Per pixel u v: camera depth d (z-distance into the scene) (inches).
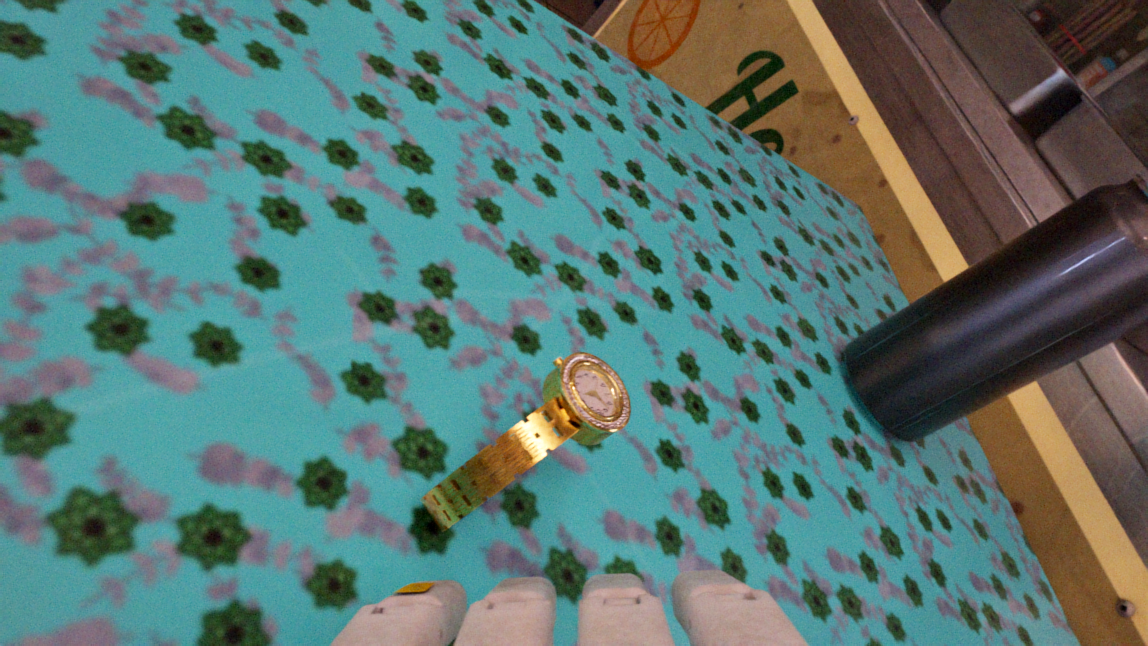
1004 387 15.14
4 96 7.88
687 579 6.27
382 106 11.85
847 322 19.03
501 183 12.75
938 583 14.66
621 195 15.19
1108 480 22.13
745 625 4.69
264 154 9.73
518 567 8.70
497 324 10.75
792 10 37.46
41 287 7.05
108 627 5.94
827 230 21.91
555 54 16.86
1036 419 24.05
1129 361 22.08
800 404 15.11
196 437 7.19
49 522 6.08
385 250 10.15
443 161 12.06
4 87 7.93
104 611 5.99
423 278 10.32
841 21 34.80
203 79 9.77
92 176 8.01
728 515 11.68
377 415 8.62
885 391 16.03
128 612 6.08
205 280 8.18
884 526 14.55
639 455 11.13
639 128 17.52
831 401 16.05
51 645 5.66
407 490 8.33
